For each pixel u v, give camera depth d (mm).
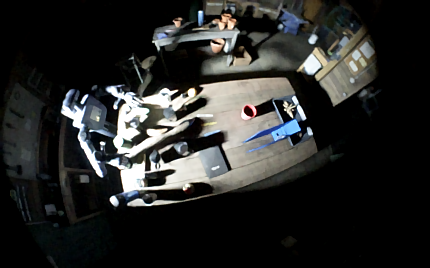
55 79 1604
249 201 1488
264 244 1254
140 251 1032
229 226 1353
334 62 1218
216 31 1352
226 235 1302
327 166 1725
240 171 846
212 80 2025
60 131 669
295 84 2229
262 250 1072
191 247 1193
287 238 1110
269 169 864
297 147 938
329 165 1734
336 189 1520
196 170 824
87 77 1900
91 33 1298
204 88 1029
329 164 1740
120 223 1157
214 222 1362
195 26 1373
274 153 906
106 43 1950
